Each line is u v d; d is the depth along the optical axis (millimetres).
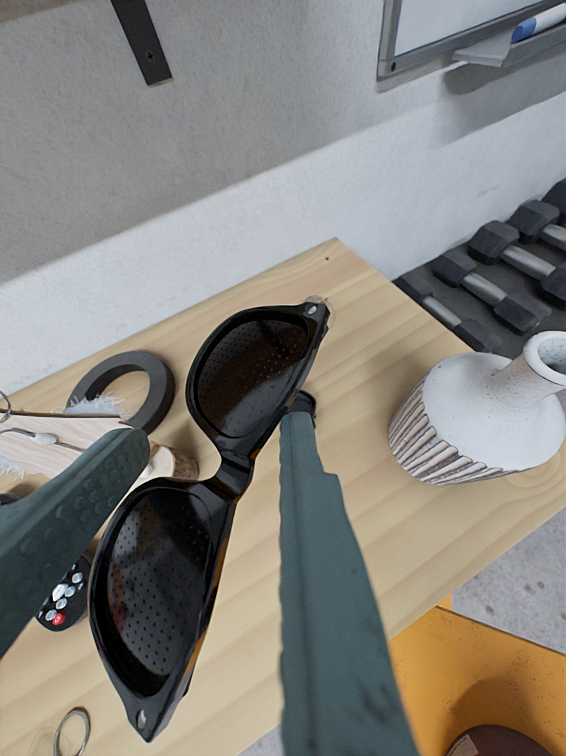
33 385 392
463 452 161
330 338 357
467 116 419
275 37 249
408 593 216
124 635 72
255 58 253
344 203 430
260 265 442
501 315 487
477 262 601
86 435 176
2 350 342
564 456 249
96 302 355
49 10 185
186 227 339
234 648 214
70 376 390
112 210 288
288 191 369
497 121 457
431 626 320
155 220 316
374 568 227
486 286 509
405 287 531
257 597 229
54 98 214
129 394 358
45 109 216
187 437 314
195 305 429
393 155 407
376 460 271
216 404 86
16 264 283
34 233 271
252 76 262
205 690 204
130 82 227
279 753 748
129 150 259
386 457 271
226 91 261
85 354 407
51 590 54
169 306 416
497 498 240
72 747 199
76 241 293
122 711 205
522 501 236
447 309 496
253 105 279
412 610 210
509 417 150
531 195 703
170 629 66
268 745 758
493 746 253
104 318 378
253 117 287
